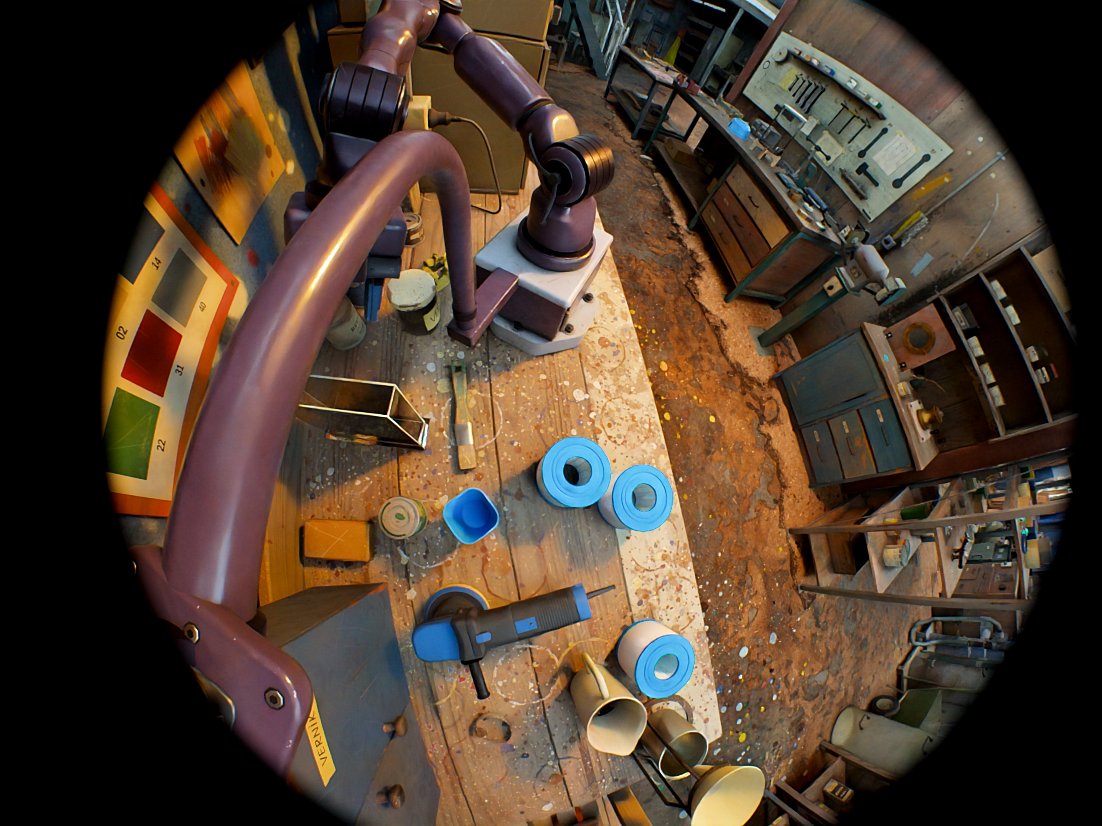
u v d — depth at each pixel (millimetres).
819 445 1716
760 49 1752
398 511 366
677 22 5778
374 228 88
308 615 204
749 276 1908
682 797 882
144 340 138
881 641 1578
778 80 1747
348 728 158
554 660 394
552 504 487
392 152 91
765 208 1659
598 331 640
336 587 322
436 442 463
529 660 384
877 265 1204
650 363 1742
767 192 1616
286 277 61
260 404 54
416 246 579
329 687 162
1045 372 641
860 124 1313
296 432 369
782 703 1211
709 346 1956
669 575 500
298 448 370
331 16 279
